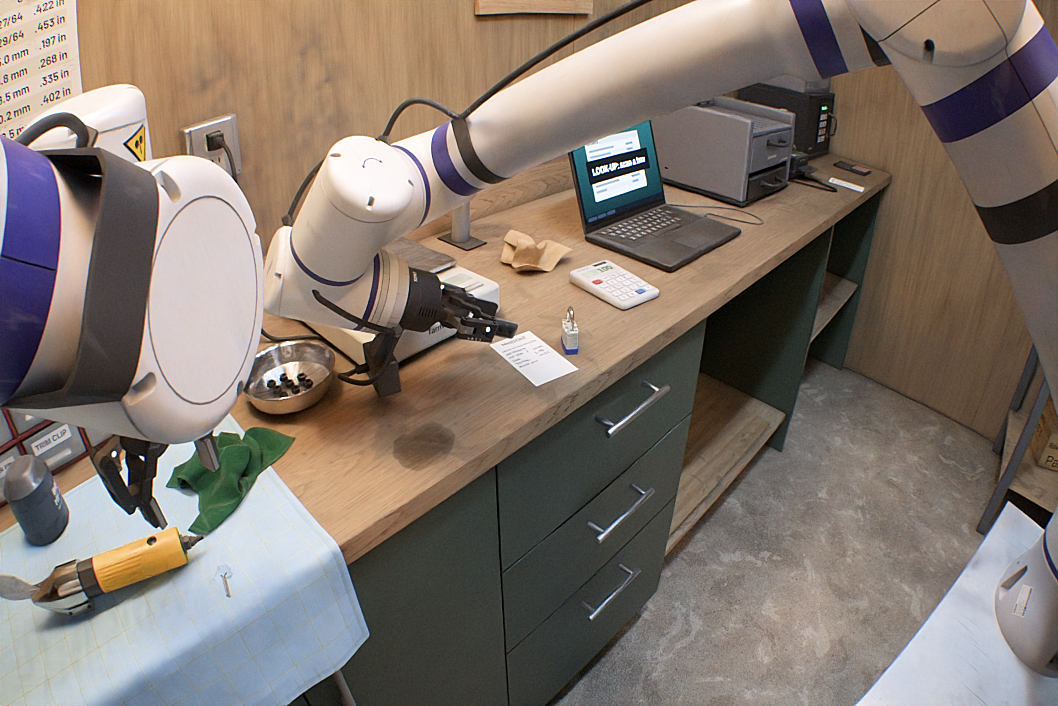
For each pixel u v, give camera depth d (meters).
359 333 0.860
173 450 0.725
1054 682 0.493
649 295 1.083
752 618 1.604
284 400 0.765
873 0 0.241
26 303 0.127
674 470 1.316
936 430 2.298
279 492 0.677
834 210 1.632
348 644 0.646
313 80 0.987
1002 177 0.264
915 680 0.549
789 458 2.171
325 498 0.676
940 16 0.225
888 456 2.167
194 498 0.657
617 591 1.221
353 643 0.653
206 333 0.194
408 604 0.771
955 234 2.061
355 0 0.973
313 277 0.622
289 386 0.827
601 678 1.467
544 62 1.400
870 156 2.217
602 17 0.440
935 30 0.231
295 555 0.600
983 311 2.076
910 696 0.533
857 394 2.516
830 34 0.385
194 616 0.519
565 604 1.149
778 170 1.671
